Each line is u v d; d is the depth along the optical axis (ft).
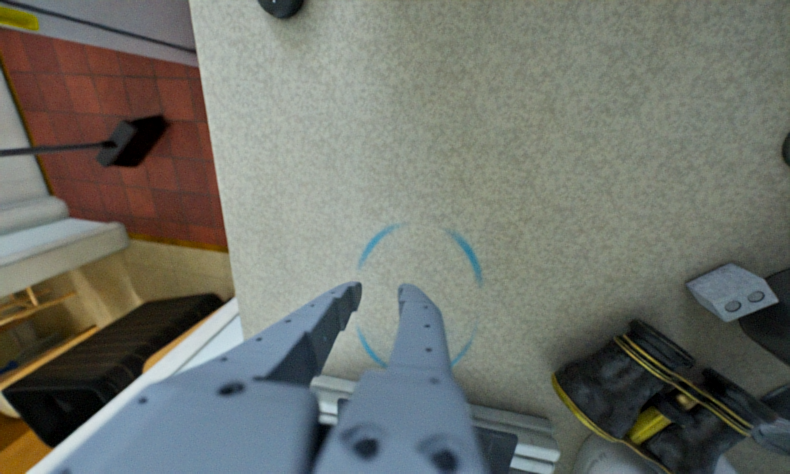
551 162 0.611
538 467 0.798
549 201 0.639
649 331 0.617
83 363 3.792
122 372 3.521
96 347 4.143
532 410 0.858
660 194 0.592
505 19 0.540
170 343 3.968
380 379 0.166
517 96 0.580
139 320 4.677
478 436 0.774
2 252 3.878
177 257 4.919
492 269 0.723
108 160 3.863
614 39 0.519
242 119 0.711
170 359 2.361
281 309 0.910
